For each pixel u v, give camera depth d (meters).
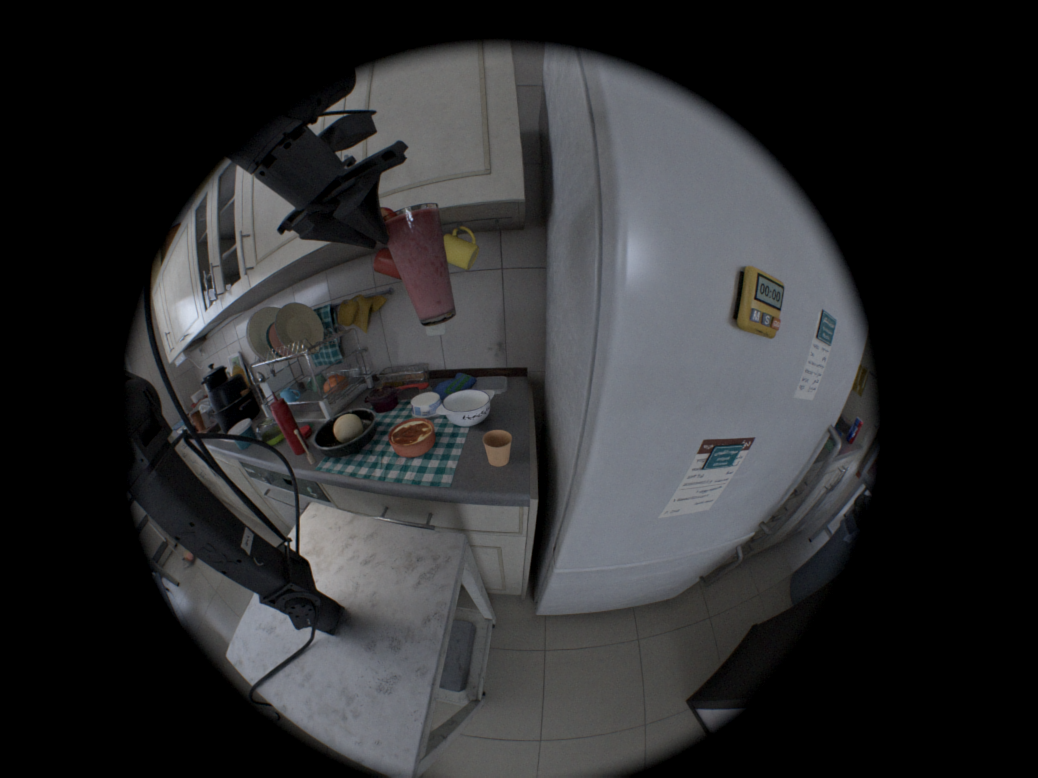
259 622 0.165
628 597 0.633
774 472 0.259
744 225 0.096
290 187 0.074
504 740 0.350
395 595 0.272
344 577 0.284
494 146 0.281
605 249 0.171
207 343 0.902
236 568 0.103
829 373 0.133
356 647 0.191
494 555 0.634
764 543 0.648
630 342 0.188
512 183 0.334
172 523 0.053
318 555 0.309
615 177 0.112
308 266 0.542
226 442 0.613
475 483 0.467
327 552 0.318
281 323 0.563
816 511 0.532
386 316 0.833
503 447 0.471
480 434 0.607
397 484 0.467
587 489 0.297
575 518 0.339
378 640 0.208
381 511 0.563
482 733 0.381
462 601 0.940
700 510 0.319
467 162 0.307
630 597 0.635
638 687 0.466
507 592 0.864
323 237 0.144
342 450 0.508
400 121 0.225
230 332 0.862
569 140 0.175
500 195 0.352
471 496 0.446
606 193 0.135
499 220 0.513
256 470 0.598
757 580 0.648
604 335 0.207
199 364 1.020
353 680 0.147
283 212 0.326
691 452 0.249
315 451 0.565
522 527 0.529
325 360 0.887
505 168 0.314
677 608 0.735
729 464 0.251
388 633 0.220
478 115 0.229
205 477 0.999
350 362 0.958
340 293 0.776
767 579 0.614
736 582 0.709
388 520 0.507
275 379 0.748
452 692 0.452
